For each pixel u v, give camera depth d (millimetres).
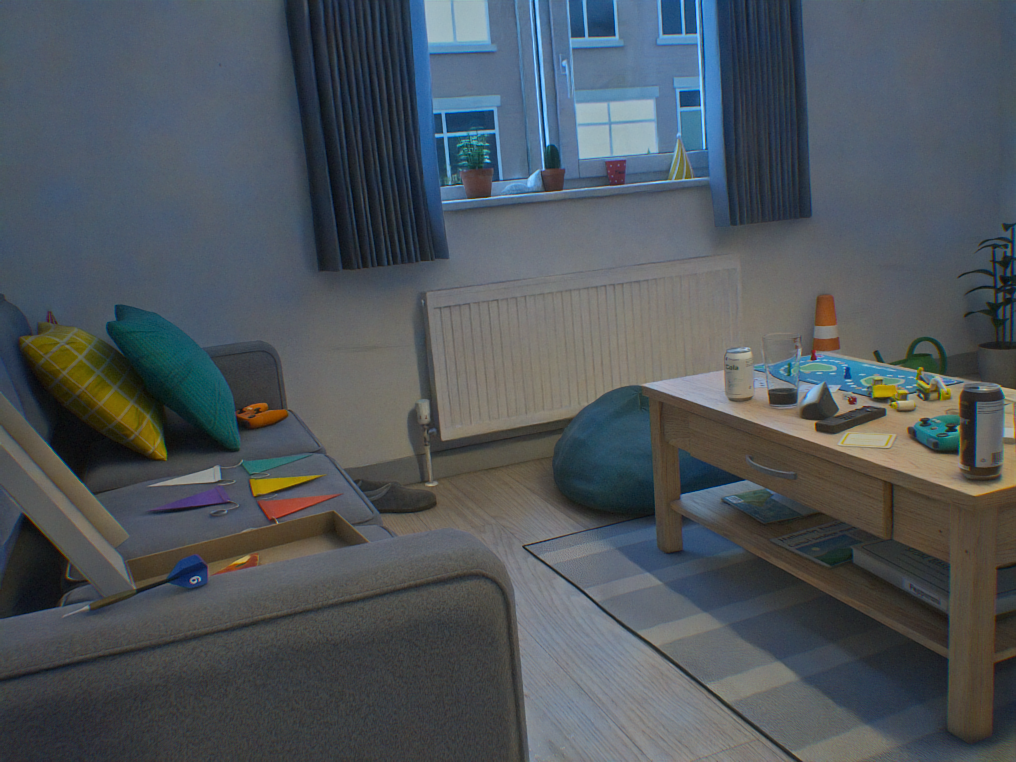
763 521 2237
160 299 2915
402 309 3191
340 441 3185
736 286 3536
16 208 2735
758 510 2311
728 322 3551
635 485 2725
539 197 3271
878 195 3816
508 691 1014
